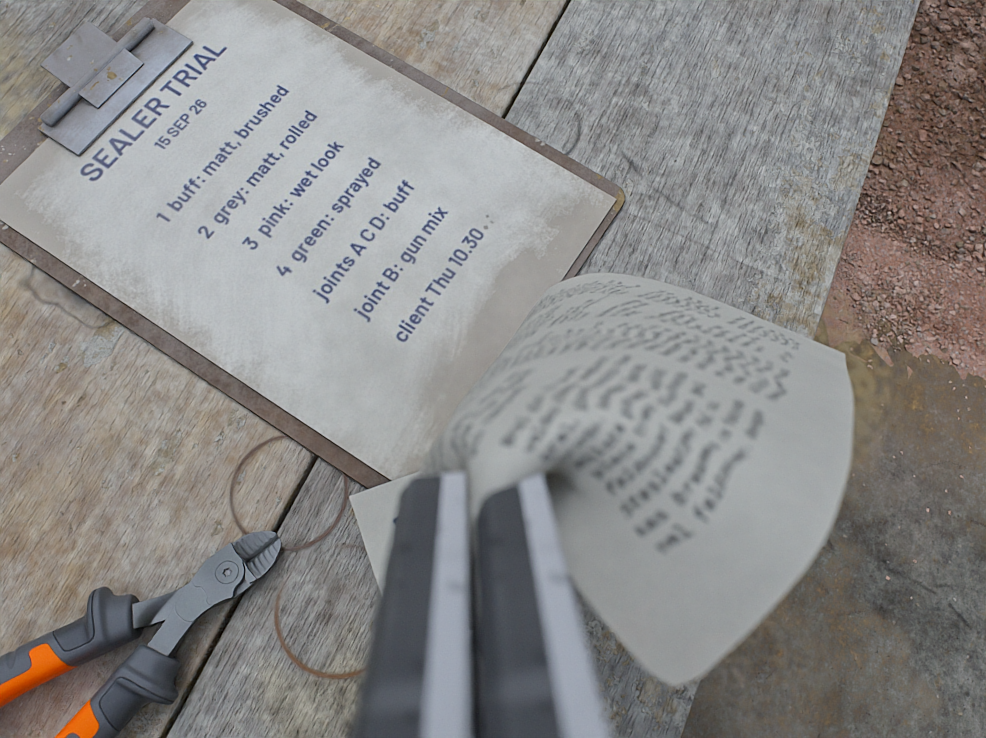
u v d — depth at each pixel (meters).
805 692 1.119
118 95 0.405
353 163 0.405
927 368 1.307
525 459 0.088
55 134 0.394
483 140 0.416
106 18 0.428
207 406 0.361
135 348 0.367
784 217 0.420
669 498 0.094
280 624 0.332
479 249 0.394
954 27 1.572
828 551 1.190
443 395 0.367
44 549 0.334
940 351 1.320
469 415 0.105
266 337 0.370
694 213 0.416
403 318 0.378
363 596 0.339
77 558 0.334
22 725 0.311
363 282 0.383
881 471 1.240
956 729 1.118
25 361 0.360
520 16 0.451
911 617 1.167
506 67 0.438
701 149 0.431
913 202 1.421
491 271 0.391
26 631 0.323
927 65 1.536
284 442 0.358
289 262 0.383
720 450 0.098
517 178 0.410
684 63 0.450
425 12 0.446
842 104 0.450
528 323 0.226
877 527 1.209
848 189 0.430
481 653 0.059
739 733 1.094
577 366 0.117
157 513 0.343
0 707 0.301
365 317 0.377
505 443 0.090
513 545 0.073
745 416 0.109
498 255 0.394
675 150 0.429
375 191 0.400
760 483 0.096
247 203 0.392
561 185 0.410
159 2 0.430
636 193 0.418
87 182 0.389
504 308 0.385
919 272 1.365
